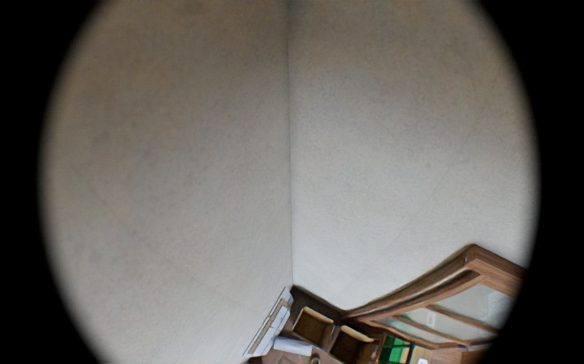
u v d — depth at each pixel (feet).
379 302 3.020
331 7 0.872
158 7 0.404
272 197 1.938
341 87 1.210
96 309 0.457
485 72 0.558
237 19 0.737
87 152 0.383
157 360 0.885
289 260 3.978
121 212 0.564
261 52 1.001
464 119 0.793
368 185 1.619
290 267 4.440
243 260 1.804
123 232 0.587
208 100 0.816
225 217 1.289
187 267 1.046
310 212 2.480
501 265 0.920
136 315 0.695
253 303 2.680
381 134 1.249
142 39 0.419
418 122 1.019
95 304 0.454
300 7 0.964
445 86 0.773
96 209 0.455
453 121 0.852
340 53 1.051
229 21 0.705
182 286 1.039
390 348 3.148
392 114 1.106
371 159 1.435
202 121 0.833
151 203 0.701
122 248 0.591
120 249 0.581
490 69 0.527
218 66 0.781
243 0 0.702
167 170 0.738
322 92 1.322
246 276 2.022
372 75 1.027
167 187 0.765
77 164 0.357
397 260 2.018
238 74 0.920
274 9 0.915
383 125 1.197
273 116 1.410
